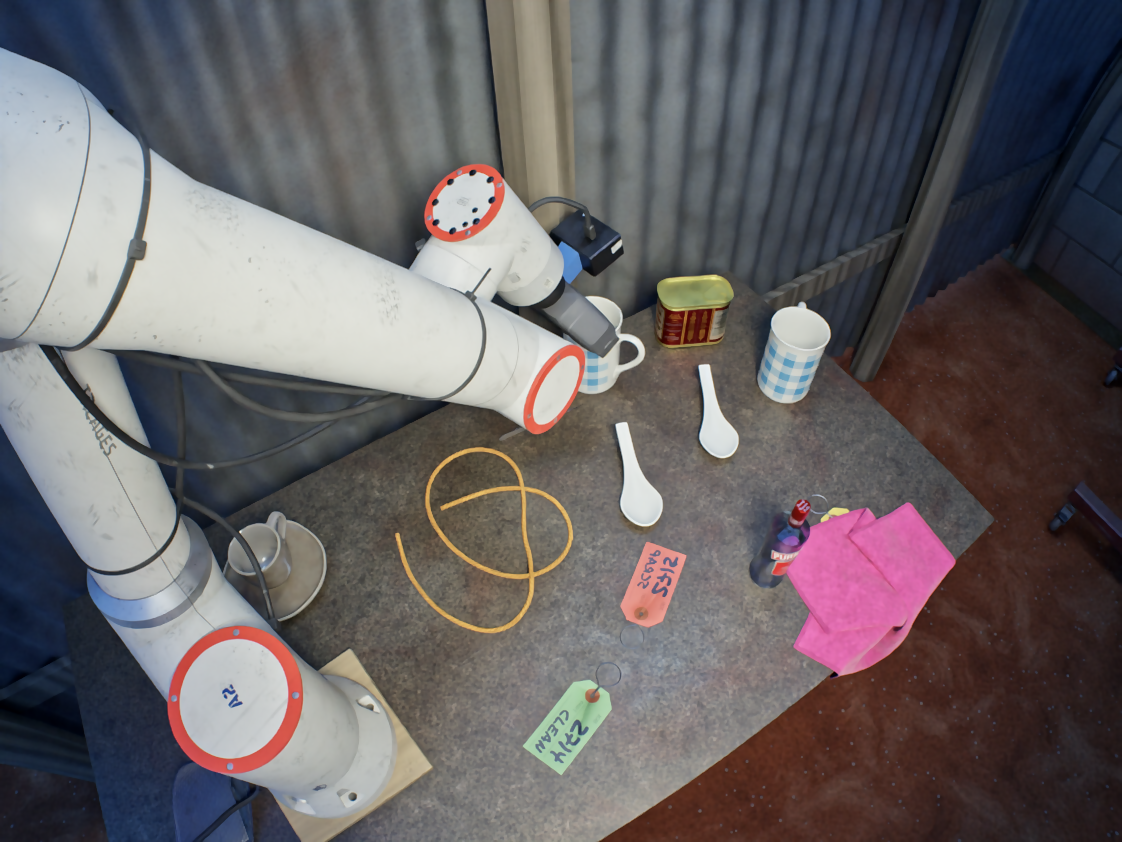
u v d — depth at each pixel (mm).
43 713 1027
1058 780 1153
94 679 646
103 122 196
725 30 816
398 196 755
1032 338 1980
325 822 552
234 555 678
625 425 791
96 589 439
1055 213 1965
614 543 740
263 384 374
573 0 689
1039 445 1711
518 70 609
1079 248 2000
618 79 811
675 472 792
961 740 1244
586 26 716
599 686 642
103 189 188
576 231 693
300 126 620
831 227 1374
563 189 744
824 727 1309
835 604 669
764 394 857
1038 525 1553
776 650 652
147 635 453
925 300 2101
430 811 571
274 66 560
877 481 767
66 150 178
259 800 573
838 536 723
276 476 969
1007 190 1744
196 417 821
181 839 506
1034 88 1450
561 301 692
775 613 677
